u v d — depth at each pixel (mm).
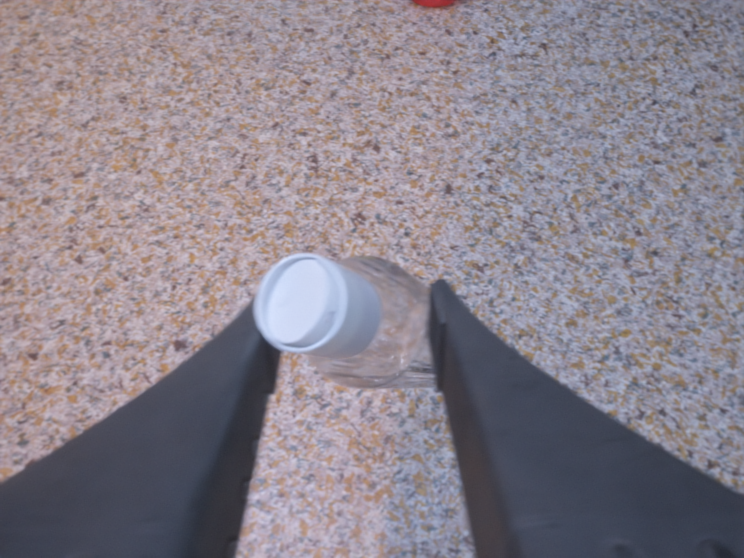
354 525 336
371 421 364
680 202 441
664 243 424
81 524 74
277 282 126
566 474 81
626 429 90
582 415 93
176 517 75
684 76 502
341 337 120
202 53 517
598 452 85
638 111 483
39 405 369
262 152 464
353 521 337
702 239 425
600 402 369
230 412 96
